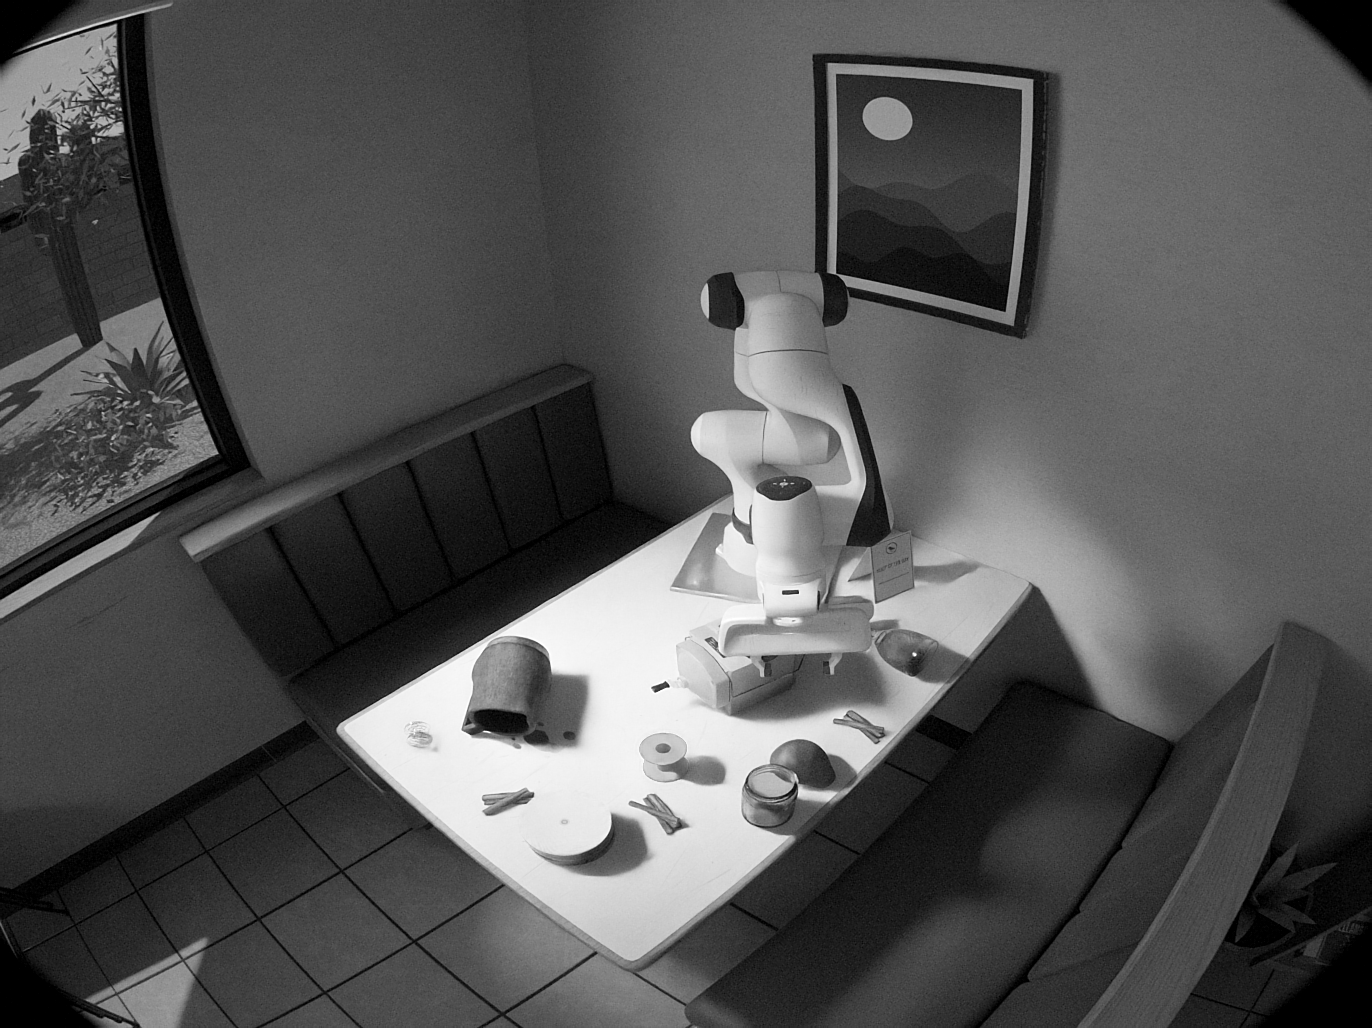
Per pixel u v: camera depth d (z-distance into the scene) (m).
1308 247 0.757
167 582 1.494
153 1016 1.058
